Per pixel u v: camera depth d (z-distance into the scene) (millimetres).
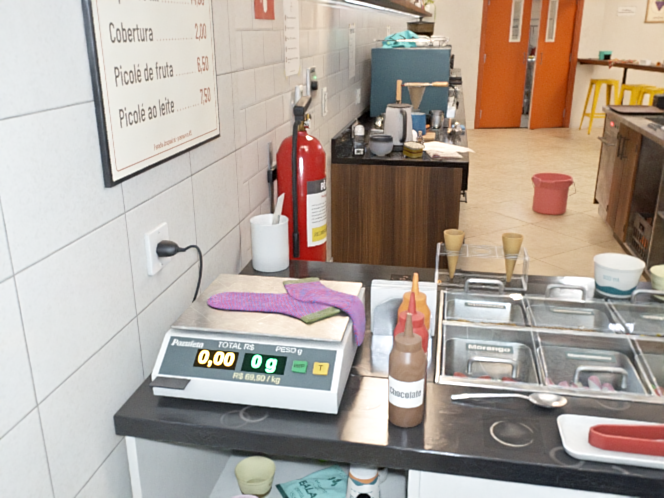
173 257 1325
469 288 1552
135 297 1171
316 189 1945
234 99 1640
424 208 3011
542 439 985
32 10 843
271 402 1049
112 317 1093
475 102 9680
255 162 1849
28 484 892
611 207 4605
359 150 3025
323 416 1045
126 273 1132
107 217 1058
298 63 2285
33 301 879
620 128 4489
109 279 1076
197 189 1431
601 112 9807
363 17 3809
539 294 1516
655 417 1039
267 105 1936
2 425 831
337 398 1031
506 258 1547
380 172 2994
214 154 1522
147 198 1195
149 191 1201
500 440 983
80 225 981
